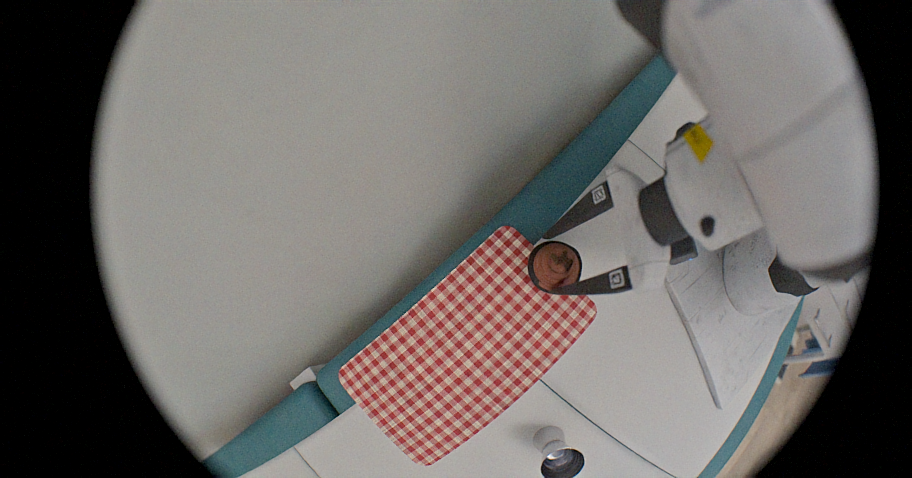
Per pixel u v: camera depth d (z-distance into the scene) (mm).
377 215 292
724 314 285
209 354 174
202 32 67
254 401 328
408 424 258
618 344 300
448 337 311
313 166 182
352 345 309
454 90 249
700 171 138
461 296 334
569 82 442
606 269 345
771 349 251
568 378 285
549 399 274
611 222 373
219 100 96
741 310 276
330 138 179
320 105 155
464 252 363
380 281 420
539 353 300
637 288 188
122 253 62
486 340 309
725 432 203
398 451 240
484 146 375
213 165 112
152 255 88
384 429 252
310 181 188
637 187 211
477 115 308
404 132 238
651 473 199
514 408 271
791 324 260
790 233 54
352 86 165
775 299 221
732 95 64
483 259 354
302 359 384
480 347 305
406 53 179
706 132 140
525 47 280
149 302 90
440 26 183
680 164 153
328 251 262
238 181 134
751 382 234
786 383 607
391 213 312
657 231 182
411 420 261
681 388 259
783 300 212
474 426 259
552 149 650
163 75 60
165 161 81
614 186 228
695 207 142
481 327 316
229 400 249
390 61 174
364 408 264
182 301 124
